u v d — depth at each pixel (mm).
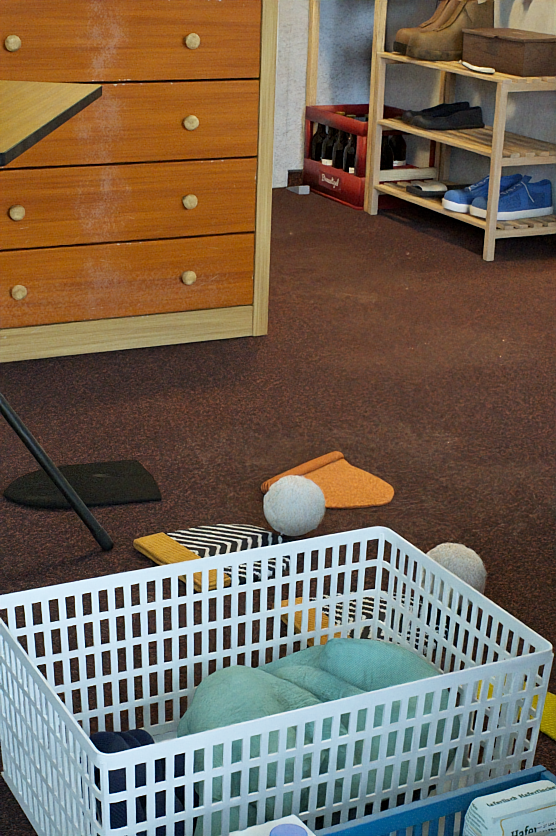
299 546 1923
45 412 3038
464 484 2745
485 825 1432
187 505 2610
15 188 3225
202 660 1900
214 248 3480
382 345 3562
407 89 5265
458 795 1488
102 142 3280
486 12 4659
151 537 2435
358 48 5353
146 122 3311
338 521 2566
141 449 2859
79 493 2616
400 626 2184
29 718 1656
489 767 1690
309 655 1874
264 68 3393
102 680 1840
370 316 3799
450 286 4114
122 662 2080
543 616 2255
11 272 3279
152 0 3231
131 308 3434
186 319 3509
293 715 1527
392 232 4734
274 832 1307
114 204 3337
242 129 3419
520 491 2722
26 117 1873
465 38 4513
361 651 1782
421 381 3311
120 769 1675
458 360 3468
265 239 3529
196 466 2785
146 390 3190
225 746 1499
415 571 2388
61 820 1598
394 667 1774
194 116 3325
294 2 5189
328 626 1980
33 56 3154
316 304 3891
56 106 1971
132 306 3433
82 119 3244
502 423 3067
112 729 1916
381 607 2239
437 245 4582
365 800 1618
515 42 4308
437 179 5096
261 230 3517
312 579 2348
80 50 3195
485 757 1683
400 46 4723
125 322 3441
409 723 1607
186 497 2643
